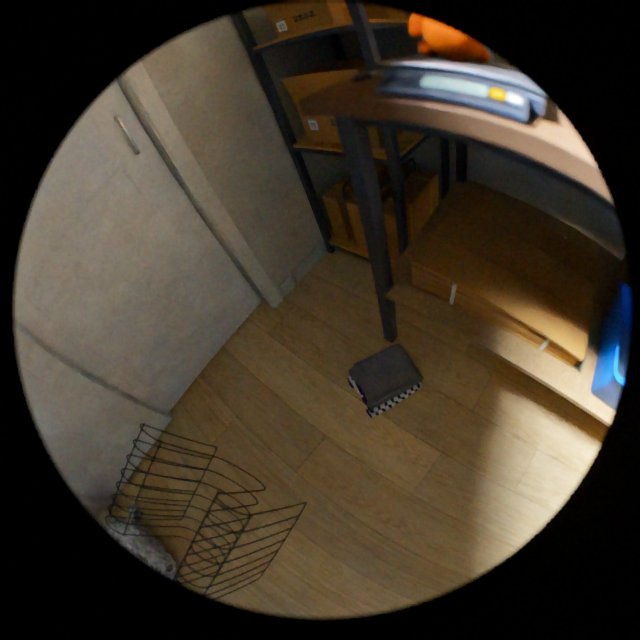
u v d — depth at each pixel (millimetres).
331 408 1009
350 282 1292
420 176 1062
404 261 849
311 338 1191
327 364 1109
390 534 691
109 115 452
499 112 197
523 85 173
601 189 151
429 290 758
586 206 628
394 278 826
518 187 856
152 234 788
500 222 721
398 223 914
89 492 767
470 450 779
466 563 527
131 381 927
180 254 910
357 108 319
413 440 864
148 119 522
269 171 955
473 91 208
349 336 1149
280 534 770
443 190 1132
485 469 721
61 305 588
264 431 1020
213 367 1242
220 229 911
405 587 537
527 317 551
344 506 793
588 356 503
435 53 270
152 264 836
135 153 599
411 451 845
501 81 207
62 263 549
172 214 814
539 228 668
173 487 946
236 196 906
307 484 868
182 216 848
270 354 1201
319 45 743
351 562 655
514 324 601
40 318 523
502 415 803
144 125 563
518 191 870
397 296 791
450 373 952
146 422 1003
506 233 694
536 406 766
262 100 759
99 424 791
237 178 871
